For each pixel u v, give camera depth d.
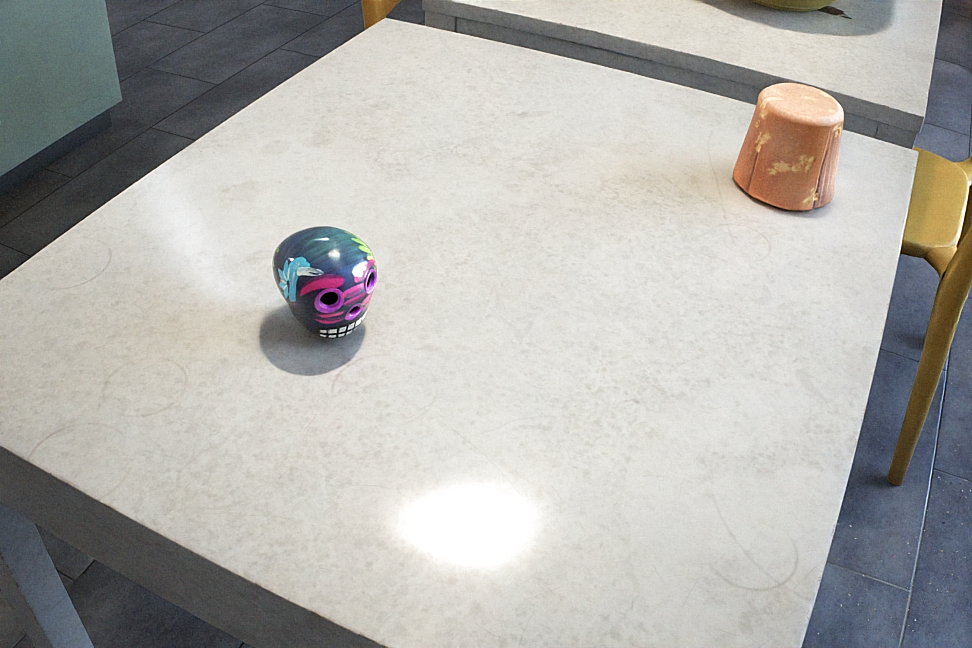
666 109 1.054
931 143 2.633
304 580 0.561
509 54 1.153
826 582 1.453
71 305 0.753
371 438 0.654
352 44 1.164
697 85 1.209
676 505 0.617
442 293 0.781
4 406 0.661
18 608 0.883
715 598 0.560
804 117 0.848
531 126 1.008
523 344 0.736
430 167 0.935
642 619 0.548
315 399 0.682
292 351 0.720
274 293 0.774
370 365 0.711
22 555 0.831
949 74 3.050
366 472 0.630
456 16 1.305
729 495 0.624
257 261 0.807
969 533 1.529
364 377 0.701
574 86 1.089
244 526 0.591
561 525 0.602
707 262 0.828
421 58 1.135
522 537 0.593
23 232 2.125
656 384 0.706
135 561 0.643
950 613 1.402
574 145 0.980
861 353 0.741
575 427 0.669
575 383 0.704
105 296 0.764
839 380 0.715
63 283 0.776
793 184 0.881
